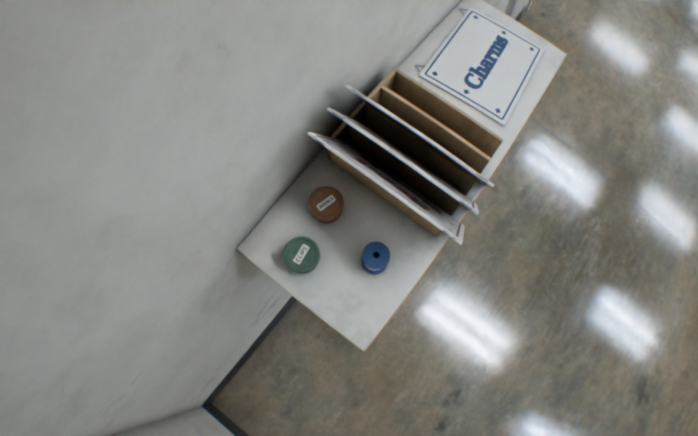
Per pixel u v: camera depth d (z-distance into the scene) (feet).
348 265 2.531
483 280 5.435
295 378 5.062
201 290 2.493
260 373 5.079
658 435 4.591
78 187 1.118
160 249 1.780
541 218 5.699
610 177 5.904
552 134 6.131
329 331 5.251
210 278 2.504
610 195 5.808
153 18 0.980
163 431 3.278
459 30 3.086
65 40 0.785
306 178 2.707
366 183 2.643
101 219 1.302
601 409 4.802
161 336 2.364
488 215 5.718
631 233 5.609
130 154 1.250
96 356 1.781
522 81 2.936
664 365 4.937
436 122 2.555
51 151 0.945
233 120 1.666
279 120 2.009
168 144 1.397
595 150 6.052
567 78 6.492
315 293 2.479
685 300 5.239
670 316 5.173
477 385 5.000
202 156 1.635
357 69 2.401
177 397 3.499
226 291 2.908
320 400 4.973
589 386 4.921
